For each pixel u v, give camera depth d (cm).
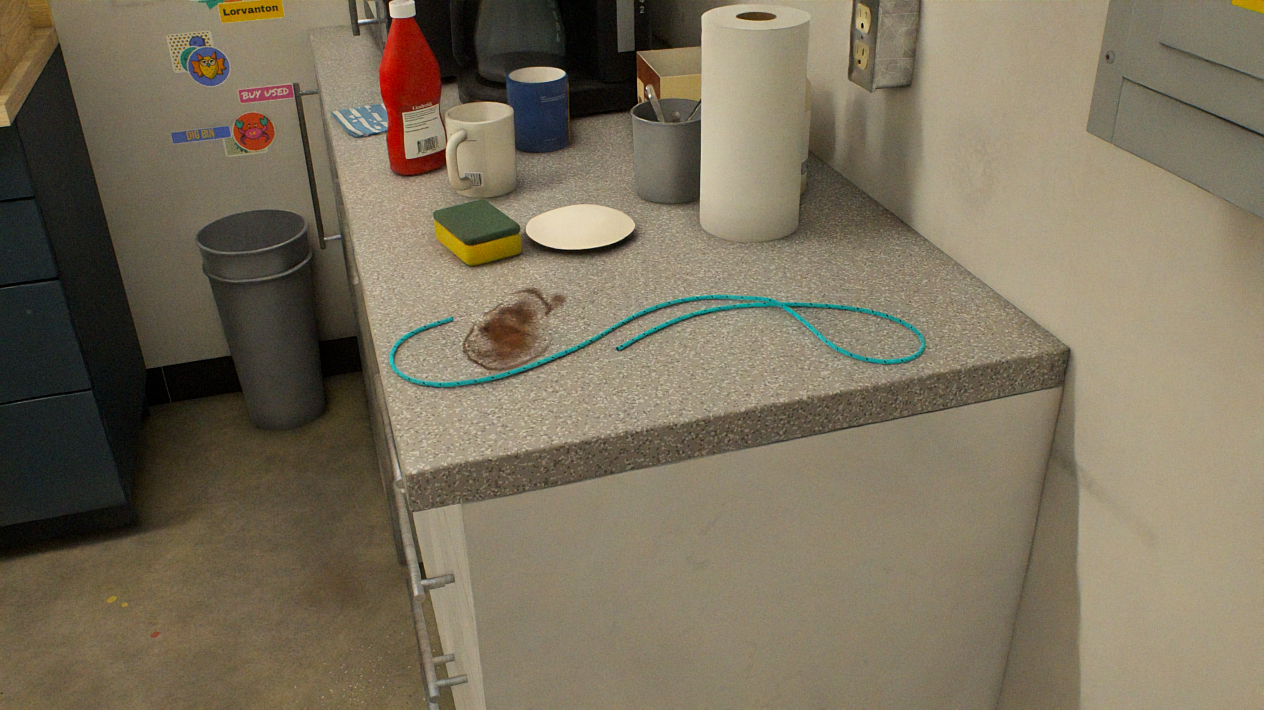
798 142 118.5
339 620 200.1
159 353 259.2
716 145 117.9
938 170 117.4
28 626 200.0
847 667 112.1
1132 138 73.4
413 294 112.4
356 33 180.9
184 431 254.6
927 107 117.5
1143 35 70.1
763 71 112.2
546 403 94.1
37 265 189.3
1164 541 92.6
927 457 101.4
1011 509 108.1
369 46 197.8
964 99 110.6
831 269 115.2
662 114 132.9
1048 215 100.7
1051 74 97.0
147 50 227.7
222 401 265.5
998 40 103.6
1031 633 114.5
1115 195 91.7
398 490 125.3
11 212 184.0
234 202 247.7
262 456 245.3
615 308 108.7
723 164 118.3
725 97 114.6
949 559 108.8
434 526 134.1
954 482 103.9
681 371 98.1
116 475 212.1
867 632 110.4
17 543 219.7
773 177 118.0
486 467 87.8
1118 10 72.6
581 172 141.0
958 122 112.3
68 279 197.5
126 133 234.1
